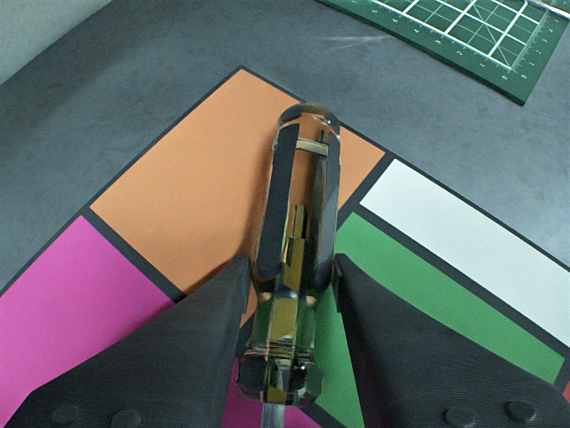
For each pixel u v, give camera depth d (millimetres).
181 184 160
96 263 146
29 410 57
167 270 144
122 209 156
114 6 222
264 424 106
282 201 127
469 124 176
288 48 199
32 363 129
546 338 129
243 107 177
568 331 130
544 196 159
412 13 206
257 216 153
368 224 150
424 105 181
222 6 217
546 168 165
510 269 141
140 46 204
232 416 122
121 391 63
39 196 165
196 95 187
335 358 130
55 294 141
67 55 204
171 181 161
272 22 209
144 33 209
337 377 127
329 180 134
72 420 55
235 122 173
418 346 76
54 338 134
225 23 210
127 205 156
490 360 70
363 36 203
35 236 156
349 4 209
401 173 160
